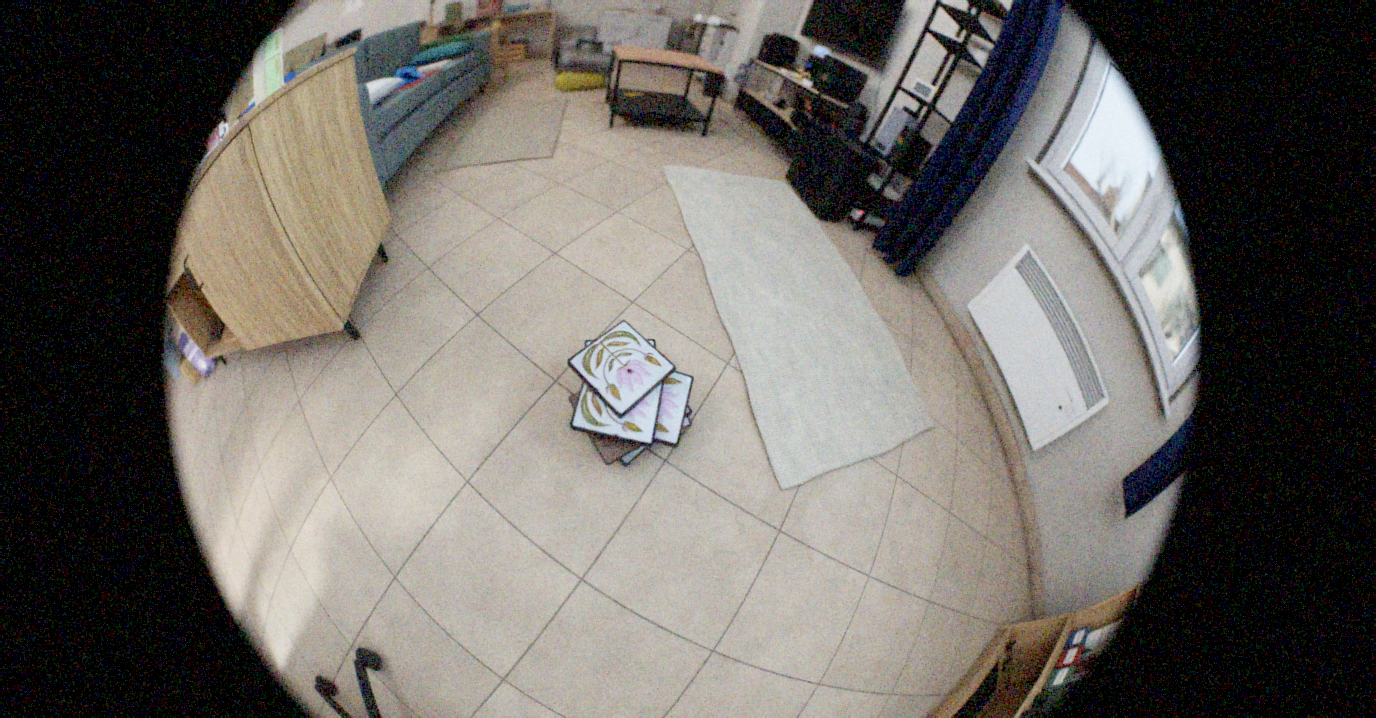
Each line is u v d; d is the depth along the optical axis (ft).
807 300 3.452
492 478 1.854
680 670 1.418
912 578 1.963
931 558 2.085
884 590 1.891
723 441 2.388
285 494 1.023
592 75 6.150
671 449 2.272
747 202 4.341
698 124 6.005
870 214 4.790
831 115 5.444
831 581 1.911
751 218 4.110
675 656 1.475
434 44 3.667
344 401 1.707
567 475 2.006
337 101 0.868
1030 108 1.579
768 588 1.837
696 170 4.556
